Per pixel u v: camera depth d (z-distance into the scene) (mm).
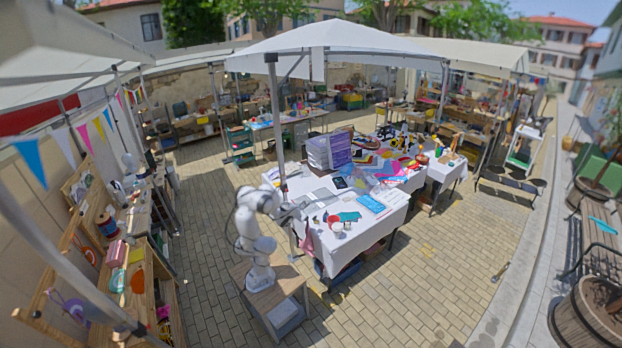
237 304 1831
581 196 1998
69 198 1166
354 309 1785
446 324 1522
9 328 470
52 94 1182
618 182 2138
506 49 2707
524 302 1447
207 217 2937
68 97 1738
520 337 1165
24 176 827
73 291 957
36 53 491
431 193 3108
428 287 1888
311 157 2629
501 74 2321
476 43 3218
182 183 3742
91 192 1528
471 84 3747
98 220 1407
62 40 370
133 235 1579
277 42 2509
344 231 1698
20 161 813
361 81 8035
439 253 2242
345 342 1515
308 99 6907
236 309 1784
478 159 3505
